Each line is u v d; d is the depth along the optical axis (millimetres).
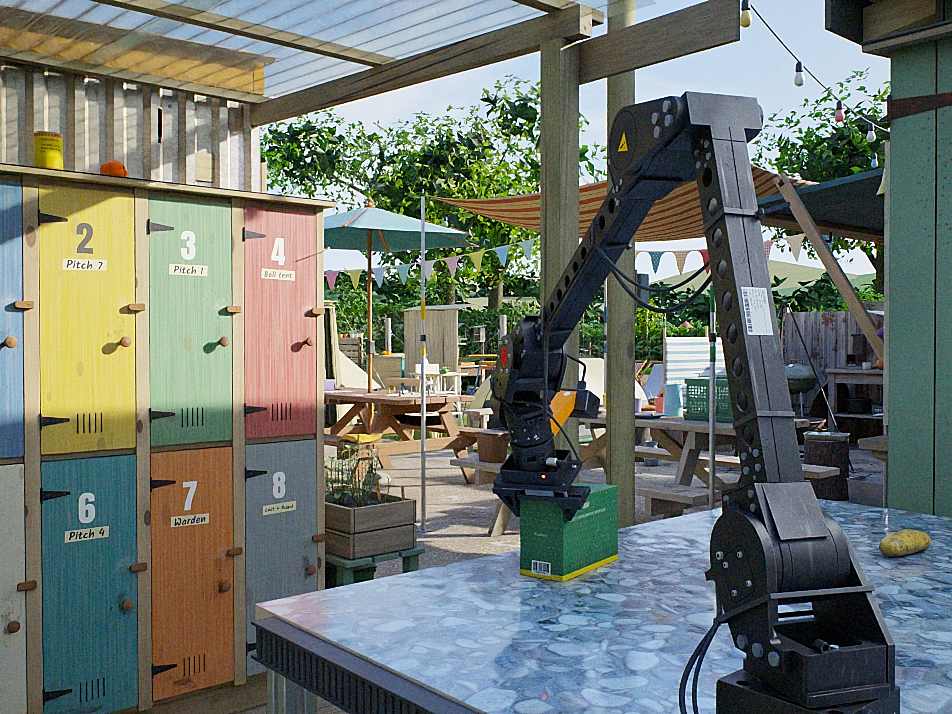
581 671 901
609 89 2364
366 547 3193
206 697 2839
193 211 2747
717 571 697
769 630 635
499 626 1042
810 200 2847
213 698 2854
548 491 1203
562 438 2196
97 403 2567
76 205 2523
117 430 2605
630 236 954
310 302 3017
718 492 4451
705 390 5121
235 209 2836
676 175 849
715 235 761
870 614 647
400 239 8114
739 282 719
